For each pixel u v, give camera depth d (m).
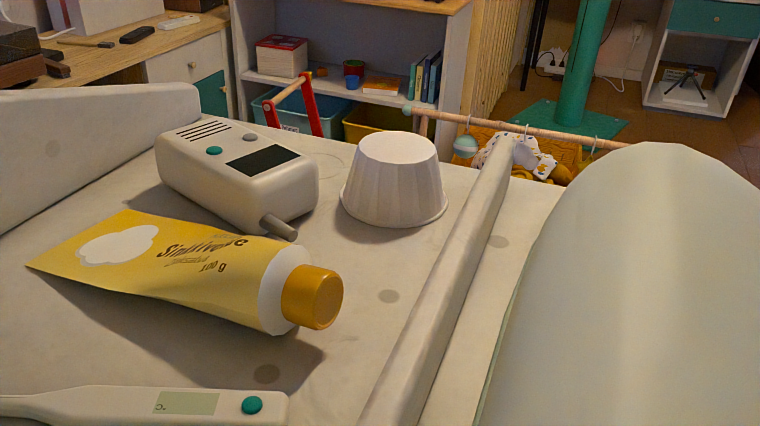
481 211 0.311
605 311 0.203
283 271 0.262
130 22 1.990
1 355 0.264
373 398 0.202
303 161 0.357
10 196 0.339
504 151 0.375
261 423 0.228
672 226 0.243
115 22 1.930
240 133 0.385
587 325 0.201
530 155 1.533
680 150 0.313
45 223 0.354
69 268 0.310
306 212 0.371
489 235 0.364
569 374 0.186
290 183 0.347
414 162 0.357
